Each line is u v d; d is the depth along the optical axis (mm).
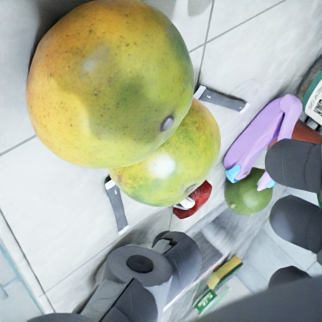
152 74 155
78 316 81
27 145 221
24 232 280
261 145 453
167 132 183
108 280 101
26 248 296
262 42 338
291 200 127
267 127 443
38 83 157
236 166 454
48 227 298
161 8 222
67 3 177
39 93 157
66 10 179
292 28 360
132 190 249
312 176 106
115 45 149
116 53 149
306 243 121
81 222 330
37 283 351
